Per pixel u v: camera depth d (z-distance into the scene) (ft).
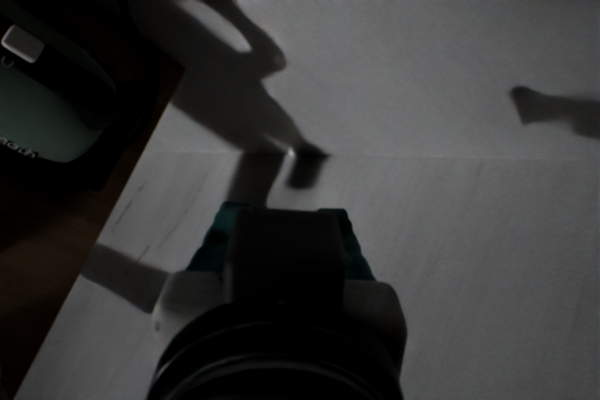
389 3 1.104
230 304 0.465
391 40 1.221
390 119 1.593
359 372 0.430
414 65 1.276
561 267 1.277
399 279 1.590
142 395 2.235
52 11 1.581
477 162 1.587
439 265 1.516
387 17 1.149
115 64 1.706
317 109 1.743
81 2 1.628
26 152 1.359
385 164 1.853
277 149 2.302
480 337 1.337
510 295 1.333
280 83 1.676
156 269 2.638
